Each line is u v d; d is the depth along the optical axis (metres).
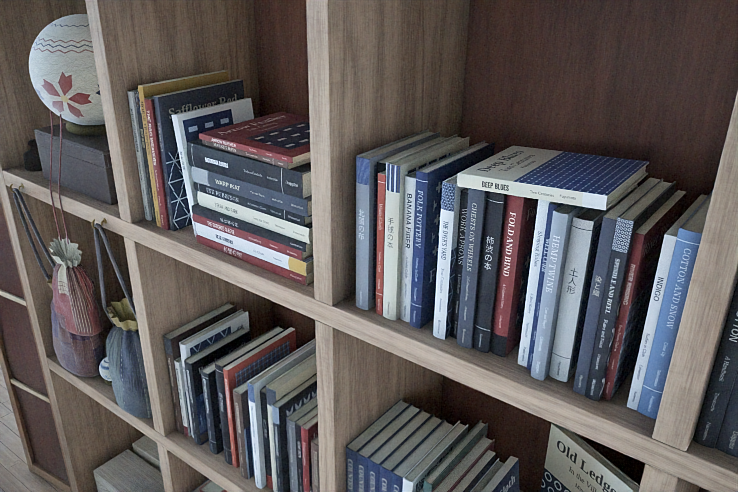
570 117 1.143
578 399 0.885
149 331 1.519
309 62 0.951
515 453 1.477
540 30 1.124
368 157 0.996
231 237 1.238
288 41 1.477
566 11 1.087
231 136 1.189
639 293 0.848
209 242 1.291
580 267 0.846
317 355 1.166
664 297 0.791
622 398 0.888
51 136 1.538
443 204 0.927
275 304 1.829
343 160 1.017
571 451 1.253
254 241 1.200
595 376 0.869
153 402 1.622
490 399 1.468
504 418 1.462
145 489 2.085
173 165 1.323
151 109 1.267
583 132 1.137
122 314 1.664
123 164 1.348
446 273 0.966
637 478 1.304
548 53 1.129
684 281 0.768
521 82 1.176
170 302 1.546
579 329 0.899
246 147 1.139
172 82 1.312
